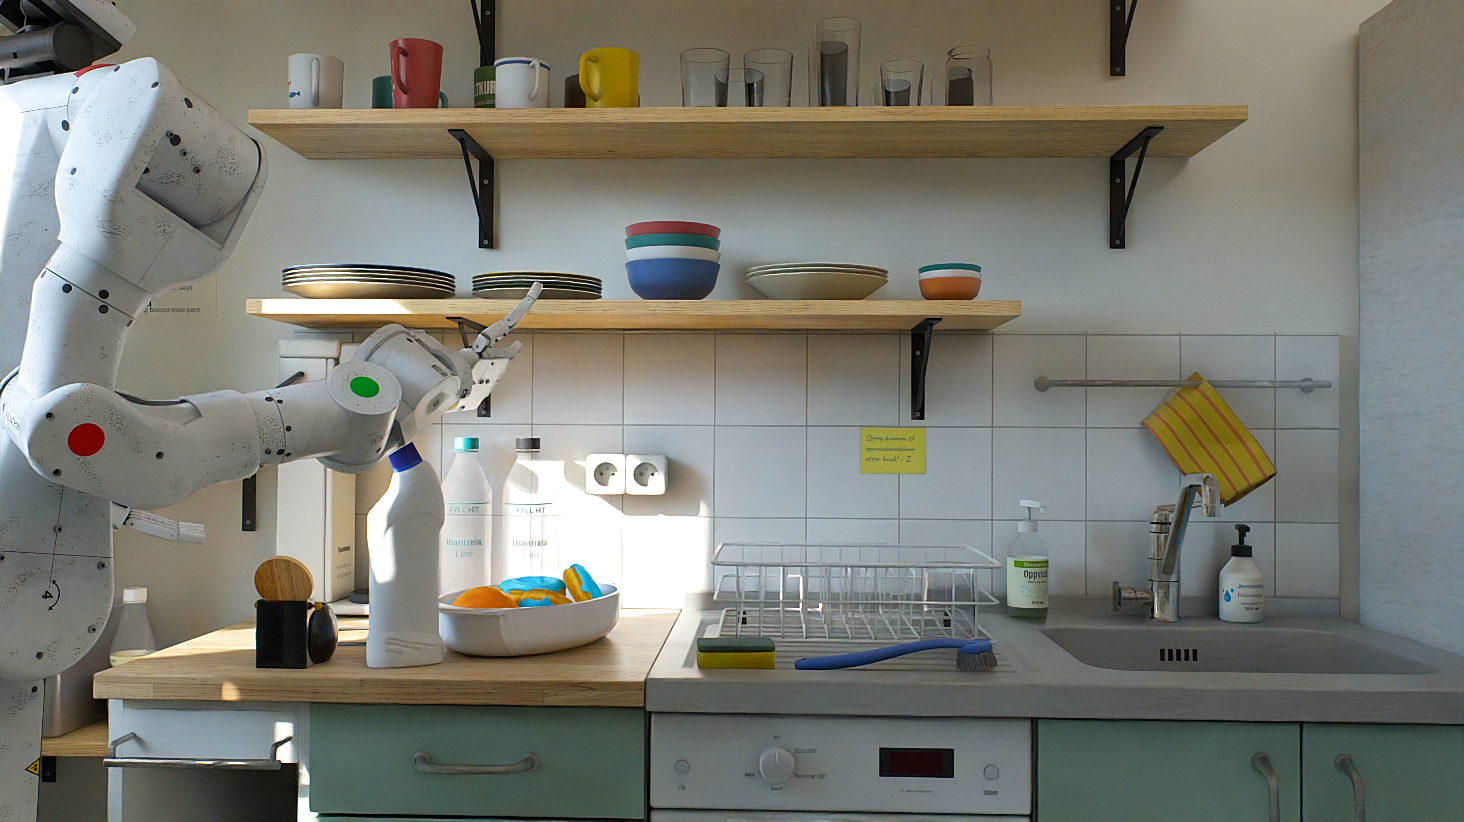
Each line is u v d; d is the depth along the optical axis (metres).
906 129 1.875
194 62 2.127
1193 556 2.036
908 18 2.078
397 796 1.487
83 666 1.895
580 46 2.100
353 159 2.113
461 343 2.090
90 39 1.270
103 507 1.220
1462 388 1.716
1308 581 2.028
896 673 1.520
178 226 1.119
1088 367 2.047
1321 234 2.046
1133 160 2.060
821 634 1.859
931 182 2.073
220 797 1.792
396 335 1.380
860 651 1.703
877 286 1.913
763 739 1.470
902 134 1.906
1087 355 2.047
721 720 1.472
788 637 1.829
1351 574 2.036
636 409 2.076
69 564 1.186
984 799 1.459
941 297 1.878
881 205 2.076
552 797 1.479
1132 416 2.043
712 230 1.908
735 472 2.068
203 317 2.118
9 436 1.137
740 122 1.839
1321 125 2.049
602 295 2.092
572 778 1.478
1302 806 1.446
